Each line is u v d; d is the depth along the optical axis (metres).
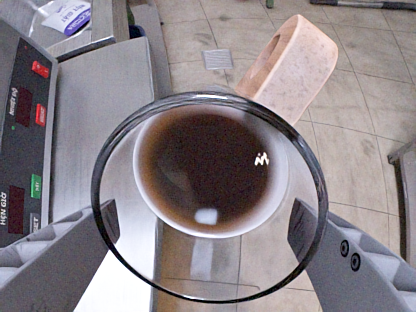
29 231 0.280
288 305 0.801
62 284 0.071
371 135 0.416
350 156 0.525
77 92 0.279
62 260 0.070
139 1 0.832
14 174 0.246
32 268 0.058
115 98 0.253
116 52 0.239
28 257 0.075
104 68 0.252
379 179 0.452
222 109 0.069
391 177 0.403
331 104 0.502
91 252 0.088
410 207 0.323
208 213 0.108
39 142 0.271
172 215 0.119
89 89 0.269
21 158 0.250
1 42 0.181
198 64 0.811
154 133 0.090
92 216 0.087
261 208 0.091
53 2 0.495
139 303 0.274
